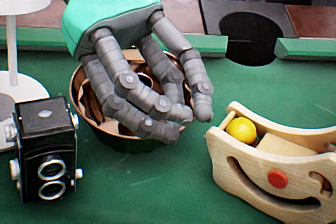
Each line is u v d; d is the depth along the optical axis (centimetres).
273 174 80.7
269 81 112.6
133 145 87.7
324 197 78.3
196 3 124.7
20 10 75.2
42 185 77.4
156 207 84.4
